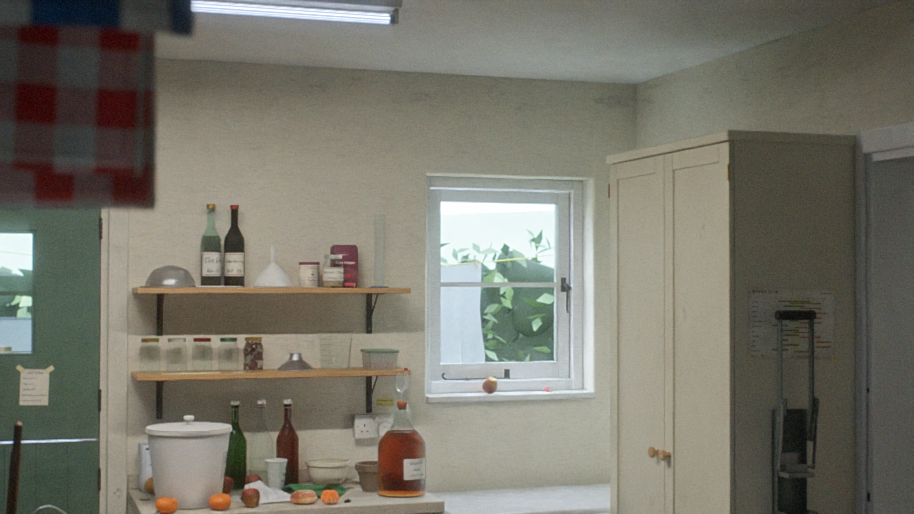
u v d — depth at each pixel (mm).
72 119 831
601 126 5325
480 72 5080
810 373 3822
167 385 4754
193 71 4804
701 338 3959
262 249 4873
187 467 4254
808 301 3879
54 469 4622
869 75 3909
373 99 5021
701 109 4865
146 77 872
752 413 3812
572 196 5392
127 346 4695
